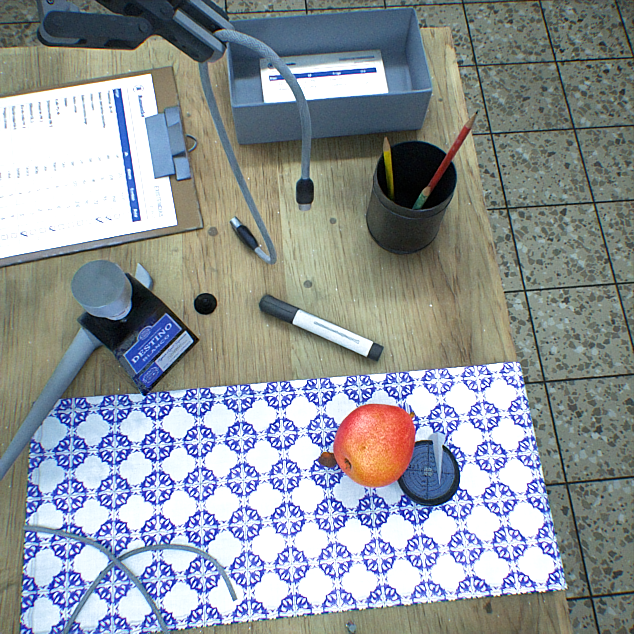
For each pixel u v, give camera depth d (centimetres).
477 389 64.0
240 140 72.3
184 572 57.1
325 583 57.2
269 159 72.7
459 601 57.2
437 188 67.1
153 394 62.6
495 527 59.4
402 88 76.4
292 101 67.1
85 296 47.0
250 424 61.9
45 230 68.0
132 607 56.0
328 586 57.1
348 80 75.3
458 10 199.2
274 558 57.8
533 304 165.2
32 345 64.0
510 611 57.1
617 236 173.1
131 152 71.8
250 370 63.9
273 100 73.9
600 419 155.2
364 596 56.9
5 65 75.9
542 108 187.2
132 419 61.7
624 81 191.8
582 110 187.5
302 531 58.7
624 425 154.9
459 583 57.6
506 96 188.2
